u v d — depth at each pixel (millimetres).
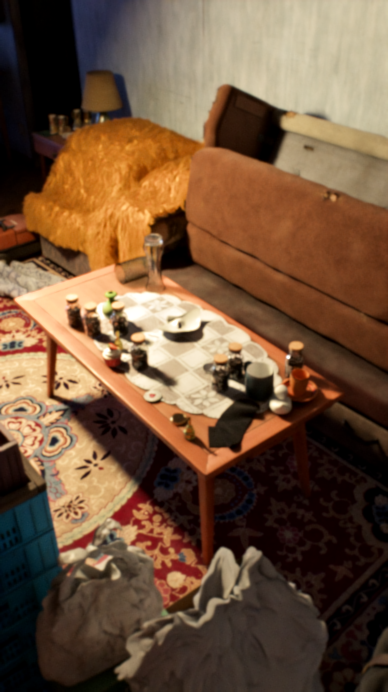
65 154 3579
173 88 3689
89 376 2950
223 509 2292
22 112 5149
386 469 2366
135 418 2704
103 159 3376
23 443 2581
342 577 2056
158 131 3443
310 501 2320
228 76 3334
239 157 2609
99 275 2711
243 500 2326
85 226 3335
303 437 2185
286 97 3106
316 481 2401
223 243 2777
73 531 2214
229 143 2867
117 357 2141
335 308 2357
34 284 3521
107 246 3104
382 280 2160
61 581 1332
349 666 1815
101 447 2560
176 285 2635
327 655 1842
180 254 3152
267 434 1885
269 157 2980
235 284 2835
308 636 1228
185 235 3094
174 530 2215
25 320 3356
